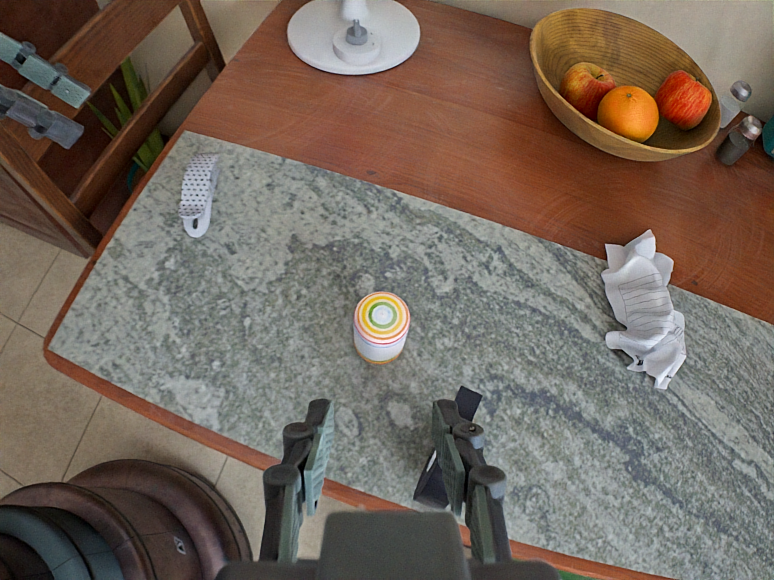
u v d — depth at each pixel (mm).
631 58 658
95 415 1172
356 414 467
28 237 1406
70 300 512
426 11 754
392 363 490
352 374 484
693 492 430
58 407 1174
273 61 688
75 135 395
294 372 484
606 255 555
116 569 613
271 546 150
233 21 984
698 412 468
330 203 574
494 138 629
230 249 543
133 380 473
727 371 489
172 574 710
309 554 1050
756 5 554
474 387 481
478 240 556
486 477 182
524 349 500
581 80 557
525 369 490
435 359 493
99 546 613
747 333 510
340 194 580
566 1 699
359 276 532
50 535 537
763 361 494
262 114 639
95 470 940
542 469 445
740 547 400
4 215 1280
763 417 463
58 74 407
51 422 1155
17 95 347
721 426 460
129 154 675
